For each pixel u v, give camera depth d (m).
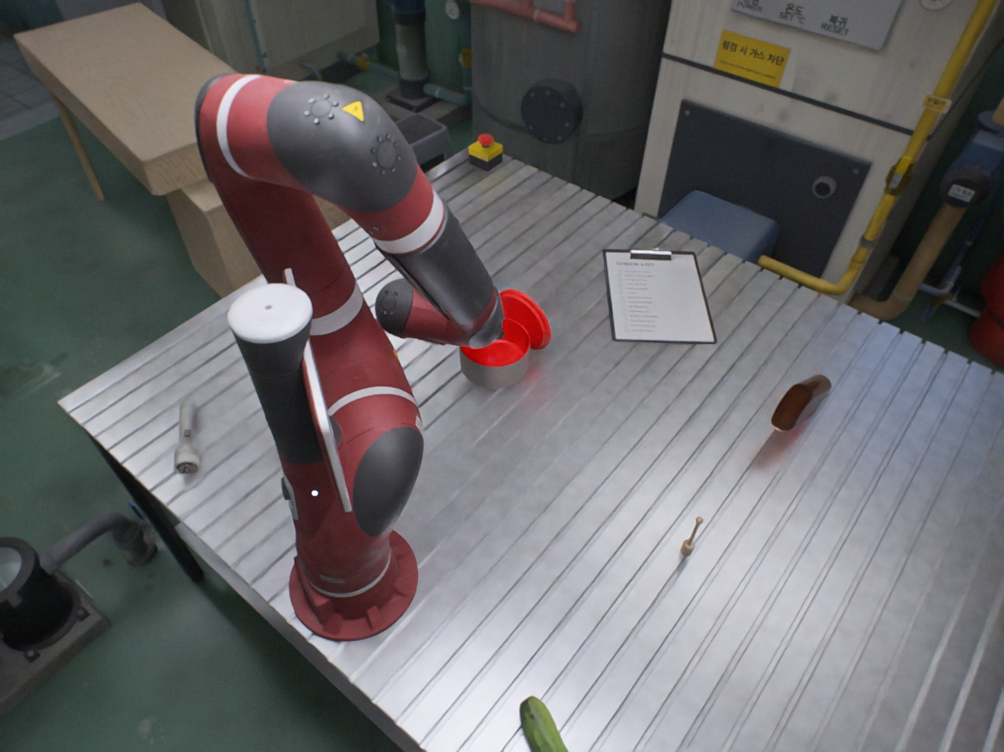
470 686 1.065
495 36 2.510
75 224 3.135
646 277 1.667
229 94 0.688
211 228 2.215
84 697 1.801
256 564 1.184
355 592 1.057
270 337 0.685
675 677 1.062
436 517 1.258
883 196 1.793
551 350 1.515
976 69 1.941
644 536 1.220
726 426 1.379
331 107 0.631
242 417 1.392
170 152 2.140
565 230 1.795
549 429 1.374
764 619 1.122
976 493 1.278
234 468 1.312
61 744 1.728
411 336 1.065
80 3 3.412
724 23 1.947
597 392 1.437
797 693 1.058
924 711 1.029
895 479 1.298
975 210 2.671
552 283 1.659
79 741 1.732
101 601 1.972
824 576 1.183
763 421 1.388
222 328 1.558
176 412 1.400
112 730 1.749
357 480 0.894
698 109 2.128
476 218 1.828
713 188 2.260
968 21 1.475
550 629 1.111
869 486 1.302
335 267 0.895
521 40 2.440
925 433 1.369
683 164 2.276
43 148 3.561
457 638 1.102
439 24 3.765
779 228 2.198
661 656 1.084
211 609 1.958
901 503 1.264
